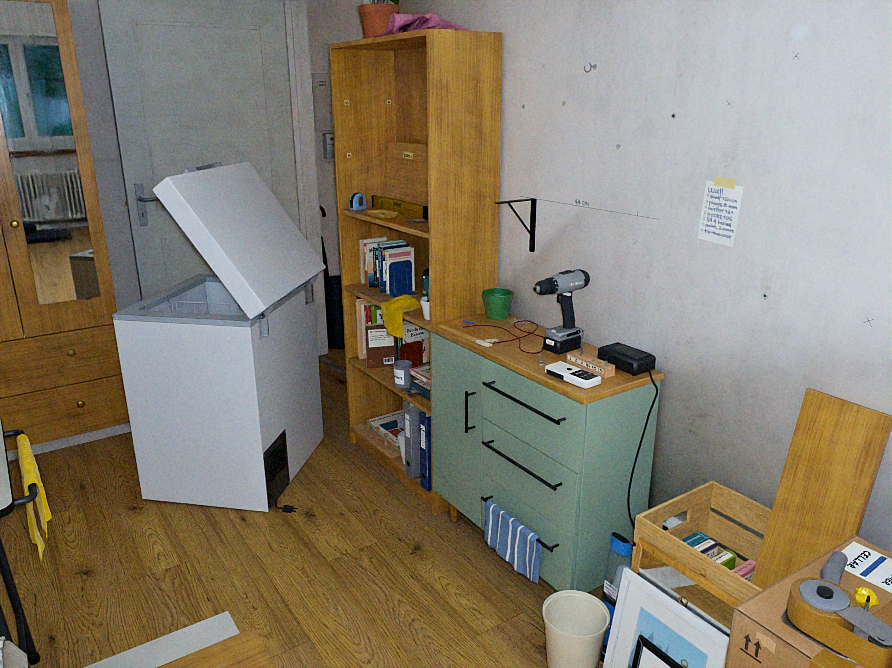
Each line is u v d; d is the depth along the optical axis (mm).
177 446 2664
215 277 3045
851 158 1454
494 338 2246
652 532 1676
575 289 2088
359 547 2479
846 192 1475
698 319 1847
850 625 1141
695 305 1847
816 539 1585
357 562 2399
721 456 1865
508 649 2015
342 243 2925
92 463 3067
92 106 3394
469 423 2294
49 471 3004
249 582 2303
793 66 1520
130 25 3266
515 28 2231
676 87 1775
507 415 2105
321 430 3234
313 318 3054
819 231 1537
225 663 1950
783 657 1159
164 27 3347
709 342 1831
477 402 2231
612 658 1749
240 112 3646
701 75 1710
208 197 2477
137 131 3401
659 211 1889
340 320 4388
